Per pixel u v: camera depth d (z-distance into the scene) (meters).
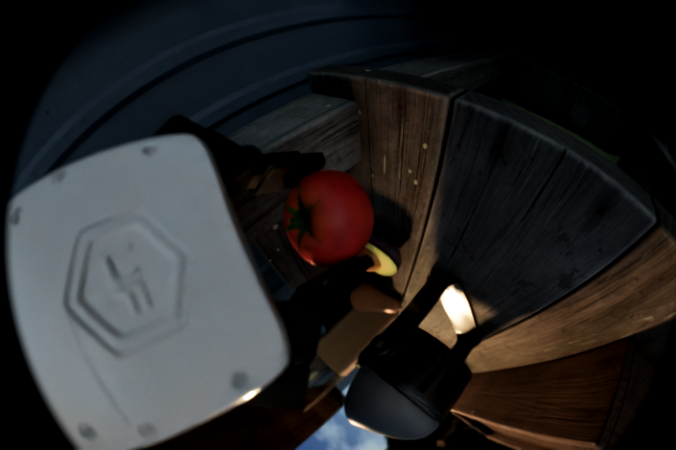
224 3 0.130
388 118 0.168
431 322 0.393
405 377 0.193
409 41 0.345
